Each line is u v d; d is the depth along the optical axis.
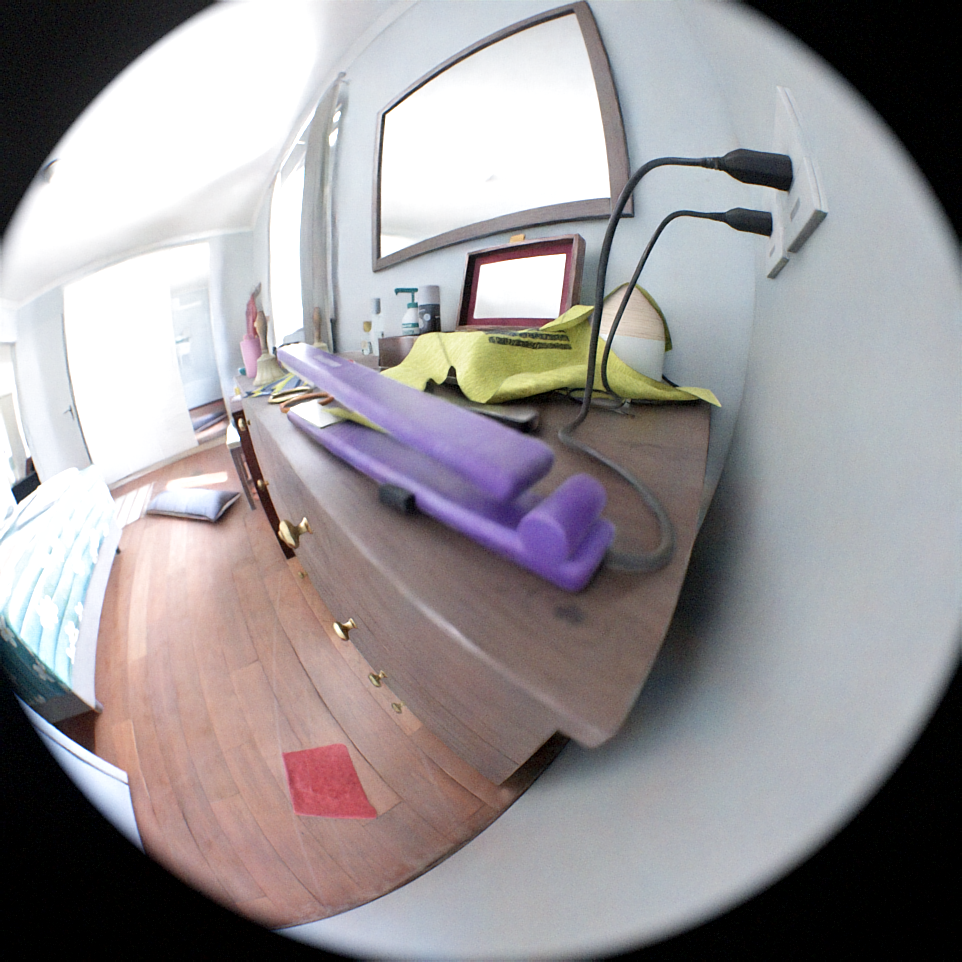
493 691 0.099
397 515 0.125
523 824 0.154
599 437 0.204
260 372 0.503
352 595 0.243
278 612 0.877
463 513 0.108
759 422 0.197
